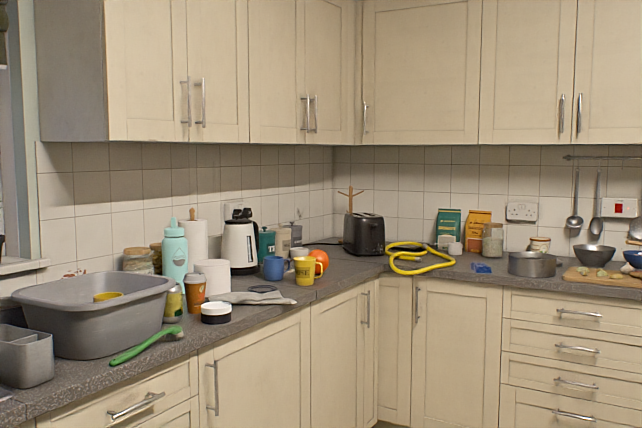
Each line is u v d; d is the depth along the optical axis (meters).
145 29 1.814
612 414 2.302
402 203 3.297
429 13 2.804
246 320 1.834
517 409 2.493
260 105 2.338
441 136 2.825
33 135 1.855
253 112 2.292
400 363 2.740
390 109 2.949
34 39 1.840
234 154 2.701
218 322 1.757
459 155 3.110
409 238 3.296
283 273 2.361
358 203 3.435
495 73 2.678
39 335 1.357
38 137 1.870
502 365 2.501
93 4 1.693
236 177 2.723
